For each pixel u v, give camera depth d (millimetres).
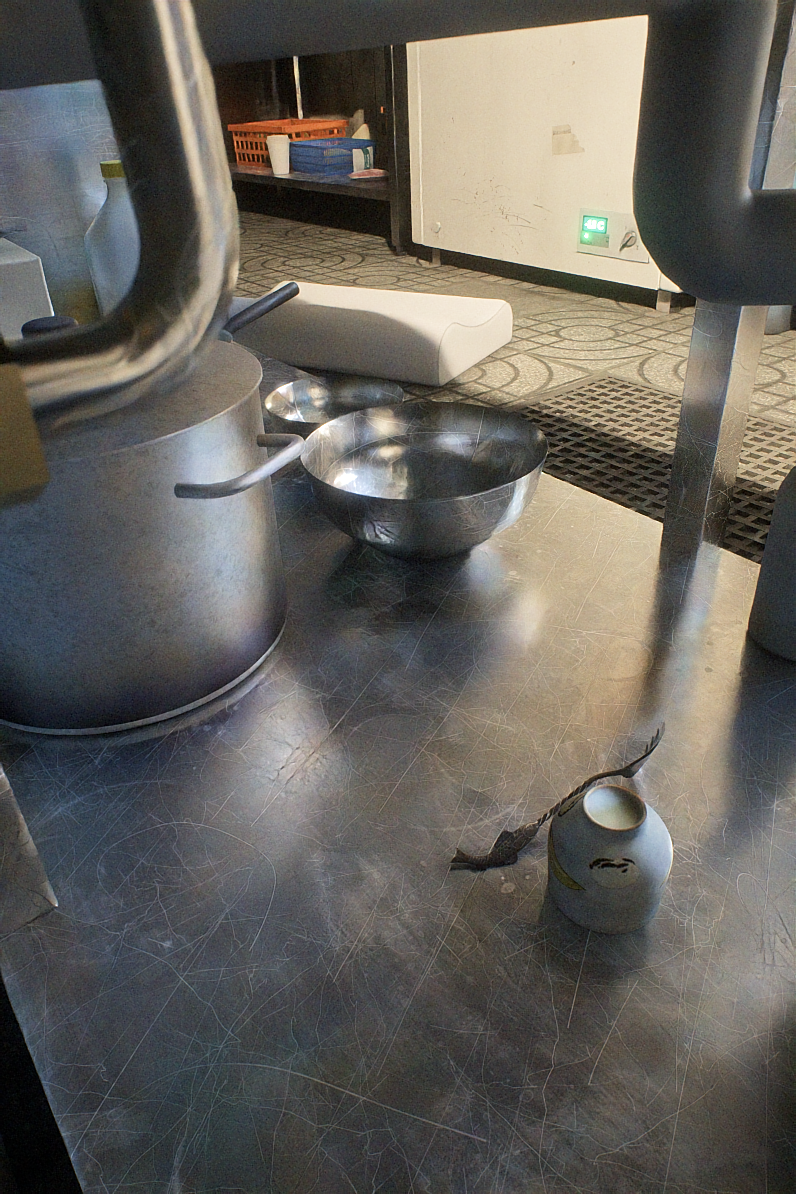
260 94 3651
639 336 1819
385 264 2590
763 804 467
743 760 496
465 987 383
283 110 3740
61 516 455
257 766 510
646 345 1762
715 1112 333
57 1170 480
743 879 425
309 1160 325
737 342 593
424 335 1560
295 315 1699
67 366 93
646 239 258
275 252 2842
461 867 440
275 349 1733
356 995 382
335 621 639
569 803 413
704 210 243
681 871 431
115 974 396
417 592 669
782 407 1429
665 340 1786
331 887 433
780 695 544
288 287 1158
